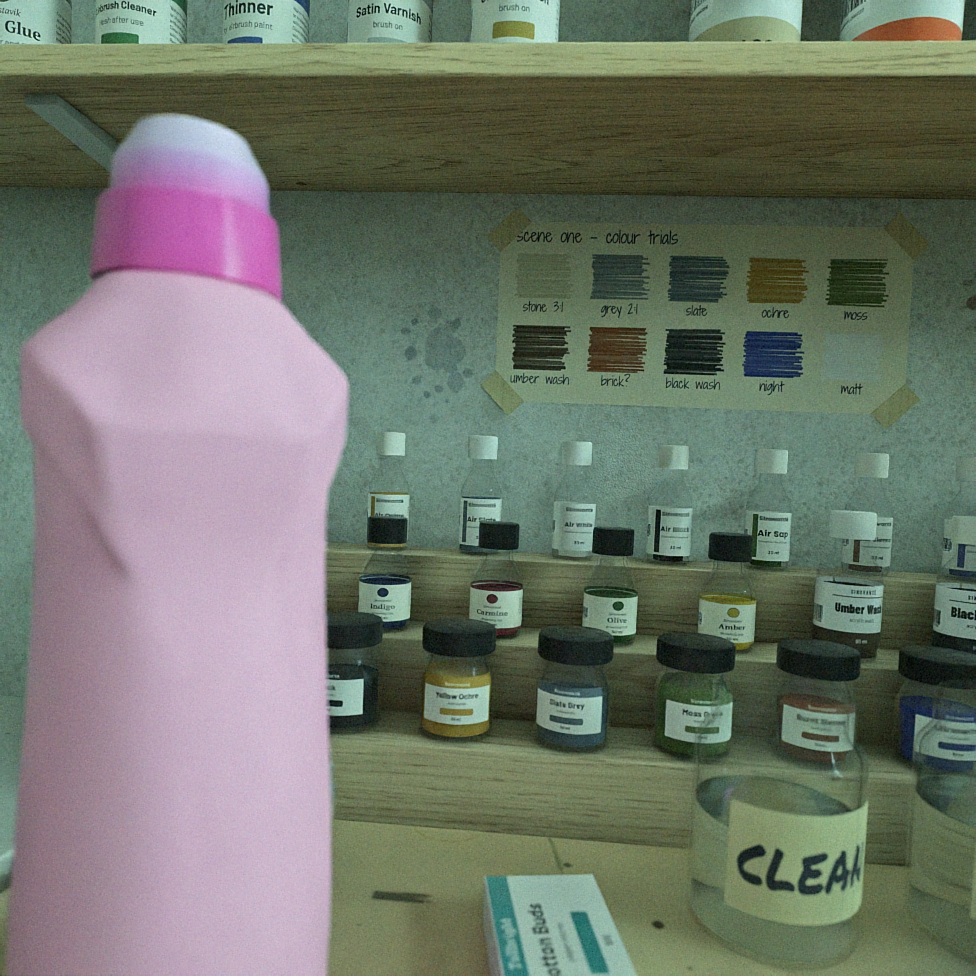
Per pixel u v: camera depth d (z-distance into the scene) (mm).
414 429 567
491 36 431
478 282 559
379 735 409
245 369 175
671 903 338
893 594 475
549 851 379
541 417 559
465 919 319
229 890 165
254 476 172
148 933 159
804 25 533
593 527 508
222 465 168
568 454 506
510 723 438
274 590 180
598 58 380
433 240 560
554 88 395
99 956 160
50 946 165
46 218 585
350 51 391
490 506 506
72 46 403
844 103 398
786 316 540
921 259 532
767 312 541
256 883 169
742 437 547
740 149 460
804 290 539
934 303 532
